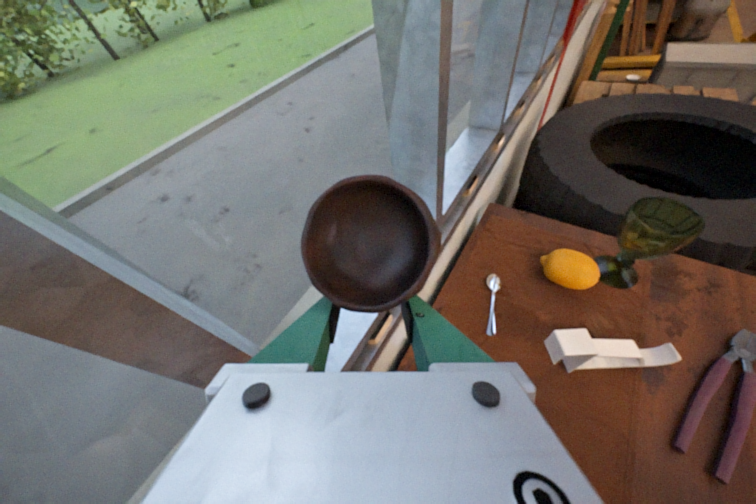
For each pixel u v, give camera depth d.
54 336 0.106
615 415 0.400
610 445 0.380
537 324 0.500
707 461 0.356
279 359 0.094
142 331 0.133
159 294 0.155
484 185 0.684
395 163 0.434
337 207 0.140
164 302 0.144
